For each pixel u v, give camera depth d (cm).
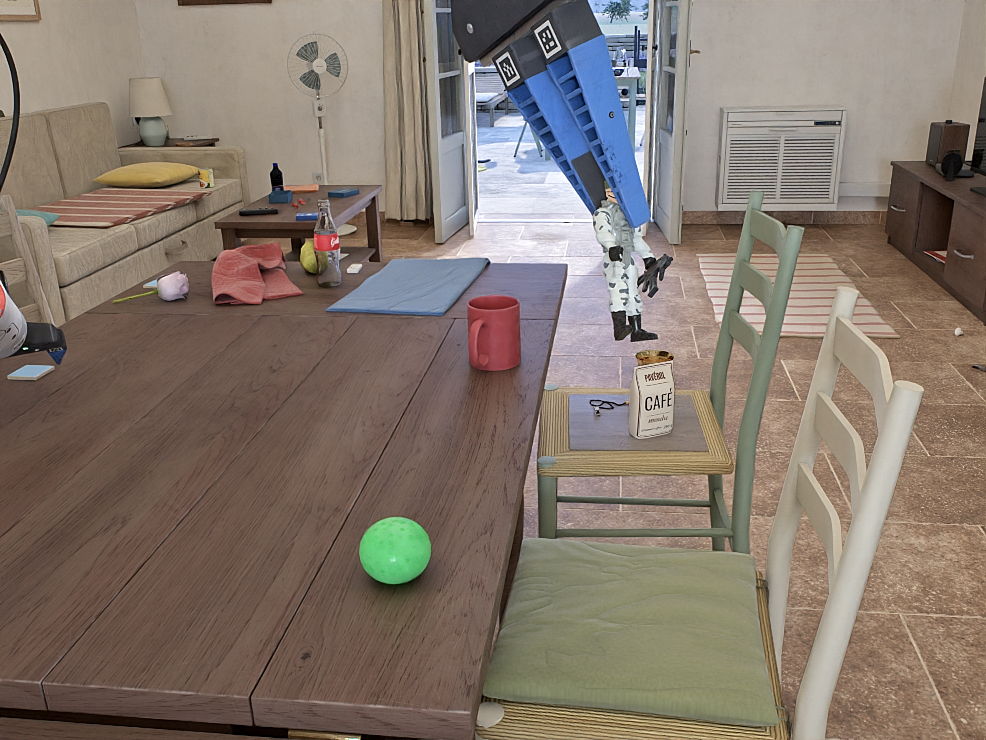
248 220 402.9
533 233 574.9
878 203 571.6
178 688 75.1
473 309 138.8
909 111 550.6
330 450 116.2
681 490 259.7
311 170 610.1
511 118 1242.6
